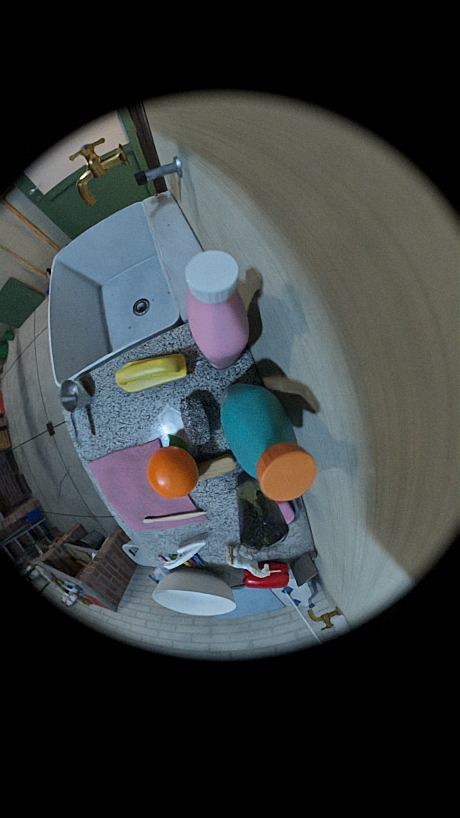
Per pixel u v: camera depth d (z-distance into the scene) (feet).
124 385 1.014
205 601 0.834
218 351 0.534
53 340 1.189
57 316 1.280
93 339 1.891
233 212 0.432
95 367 1.192
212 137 0.193
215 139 0.195
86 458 1.107
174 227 1.184
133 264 2.178
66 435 3.886
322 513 0.700
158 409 1.126
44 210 1.395
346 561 0.406
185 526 1.087
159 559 1.063
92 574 1.516
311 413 0.562
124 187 2.292
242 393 0.514
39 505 3.597
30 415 3.899
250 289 0.672
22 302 3.277
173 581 0.786
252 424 0.415
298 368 0.549
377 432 0.247
